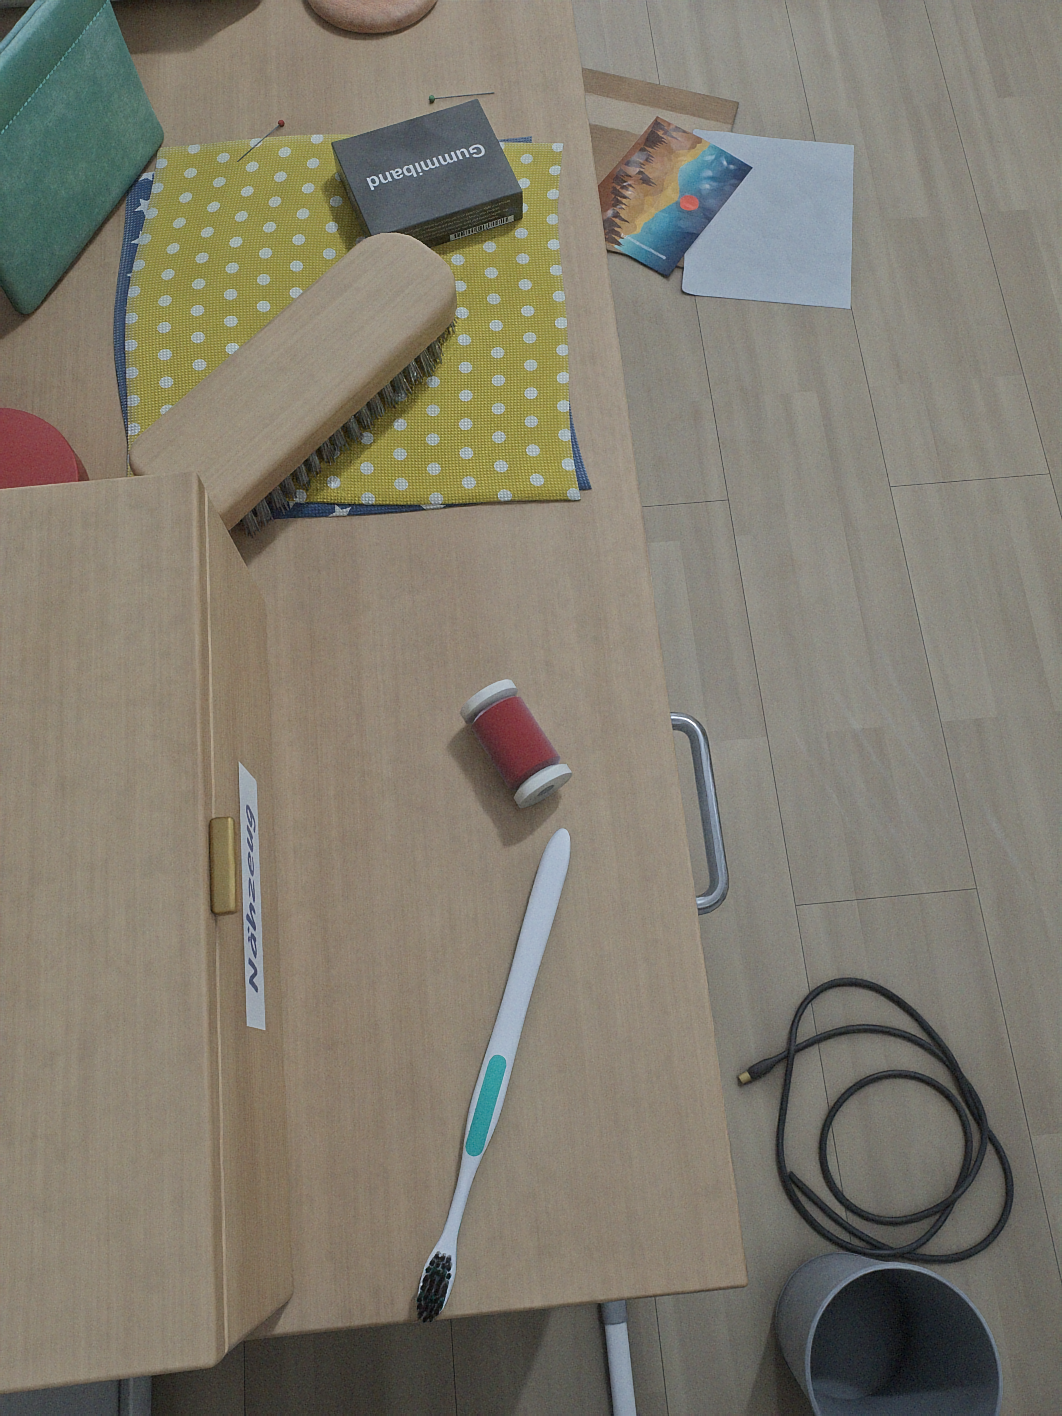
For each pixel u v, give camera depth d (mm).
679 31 1575
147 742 357
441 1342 1067
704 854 1214
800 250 1460
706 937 1187
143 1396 1030
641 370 1403
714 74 1551
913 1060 1149
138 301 534
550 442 512
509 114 573
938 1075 1145
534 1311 1076
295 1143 420
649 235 1461
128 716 360
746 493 1350
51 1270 310
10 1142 320
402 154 539
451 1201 414
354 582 491
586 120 572
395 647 482
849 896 1201
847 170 1500
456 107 548
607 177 1486
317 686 476
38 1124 322
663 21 1581
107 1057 327
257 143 563
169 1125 322
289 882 451
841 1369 1059
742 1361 1064
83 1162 318
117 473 508
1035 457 1367
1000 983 1173
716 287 1441
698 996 438
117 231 549
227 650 405
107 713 360
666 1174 418
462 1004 436
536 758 442
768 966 1178
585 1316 1075
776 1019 1161
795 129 1522
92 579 374
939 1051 1146
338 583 491
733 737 1255
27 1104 323
